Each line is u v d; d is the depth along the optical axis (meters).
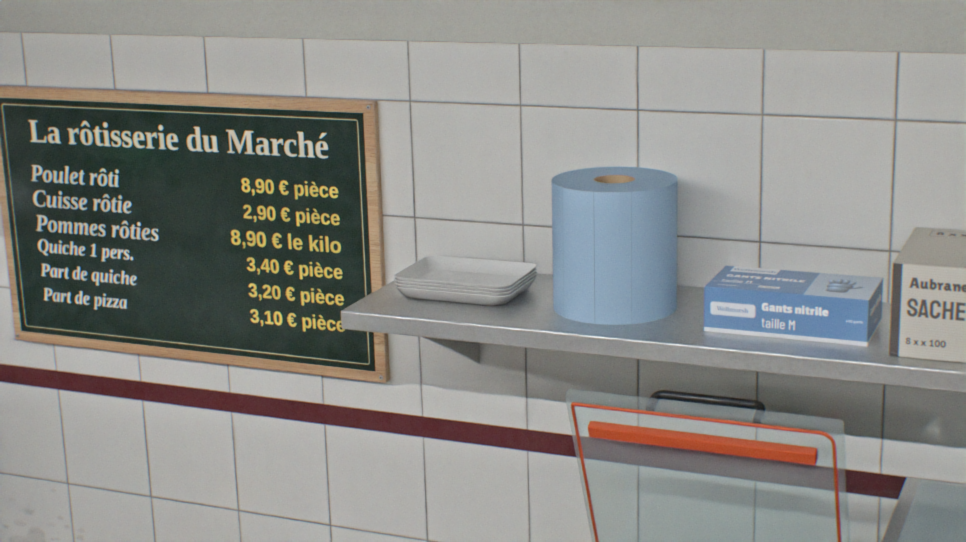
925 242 2.199
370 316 2.402
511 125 2.556
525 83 2.528
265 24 2.704
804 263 2.420
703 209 2.462
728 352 2.185
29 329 3.048
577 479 2.673
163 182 2.835
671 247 2.326
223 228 2.809
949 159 2.294
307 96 2.693
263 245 2.784
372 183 2.665
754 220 2.434
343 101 2.648
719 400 2.281
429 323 2.364
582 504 2.681
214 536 3.019
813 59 2.335
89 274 2.956
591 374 2.612
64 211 2.941
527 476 2.710
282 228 2.759
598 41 2.474
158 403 2.991
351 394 2.812
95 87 2.864
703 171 2.447
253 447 2.928
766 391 2.497
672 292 2.348
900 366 2.094
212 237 2.823
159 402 2.987
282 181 2.735
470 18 2.550
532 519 2.728
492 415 2.707
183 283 2.874
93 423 3.068
